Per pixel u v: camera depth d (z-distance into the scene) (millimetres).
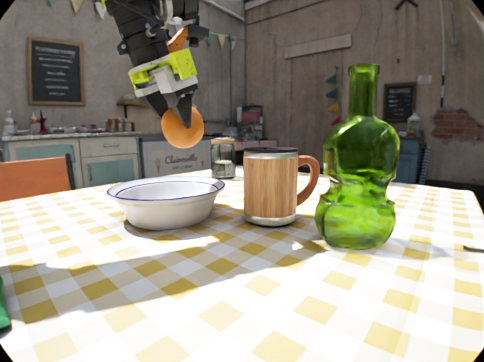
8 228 327
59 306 176
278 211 339
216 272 234
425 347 136
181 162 2776
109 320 167
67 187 933
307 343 149
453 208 417
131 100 2721
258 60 4075
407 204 449
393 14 2704
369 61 2994
